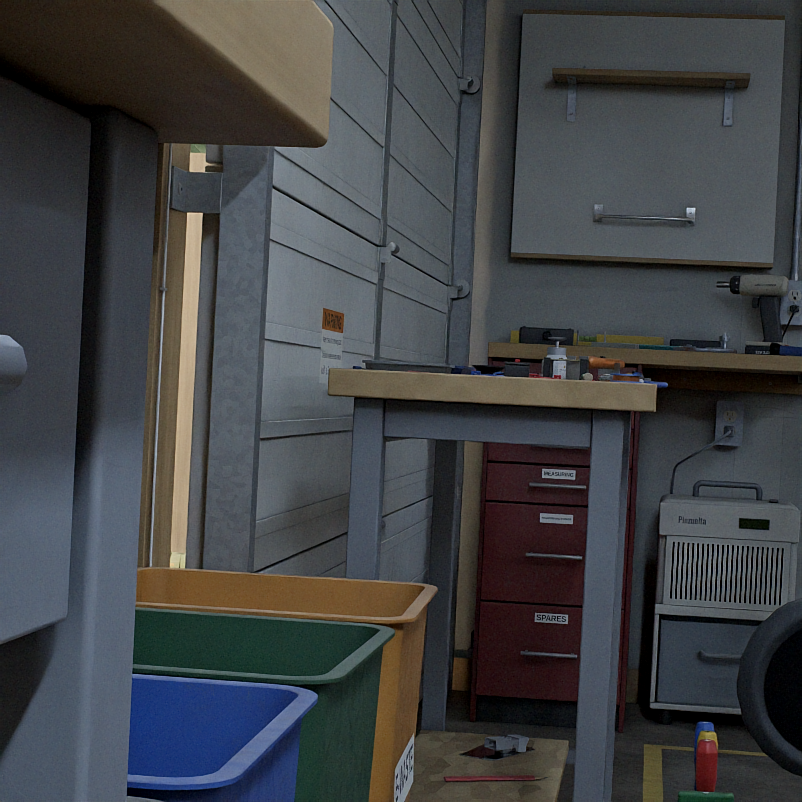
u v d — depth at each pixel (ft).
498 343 14.260
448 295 15.189
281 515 8.676
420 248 13.326
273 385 8.386
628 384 7.481
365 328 10.975
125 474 1.522
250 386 7.229
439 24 13.765
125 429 1.515
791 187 15.492
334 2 9.355
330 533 10.119
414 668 6.253
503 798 9.061
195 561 7.412
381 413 7.722
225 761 4.259
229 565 7.242
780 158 15.504
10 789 1.461
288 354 8.694
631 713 15.111
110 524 1.486
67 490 1.412
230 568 7.241
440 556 10.791
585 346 14.175
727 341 14.417
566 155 15.567
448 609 10.788
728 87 15.323
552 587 14.217
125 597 1.540
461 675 15.845
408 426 7.732
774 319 14.998
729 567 14.521
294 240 8.646
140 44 1.176
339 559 10.465
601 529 7.594
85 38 1.164
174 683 4.280
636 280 15.674
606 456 7.591
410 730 6.321
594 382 7.501
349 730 4.858
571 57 15.561
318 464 9.640
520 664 14.251
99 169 1.451
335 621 5.490
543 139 15.594
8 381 0.932
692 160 15.421
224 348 7.244
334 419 10.001
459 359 15.545
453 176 15.182
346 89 9.897
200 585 6.743
